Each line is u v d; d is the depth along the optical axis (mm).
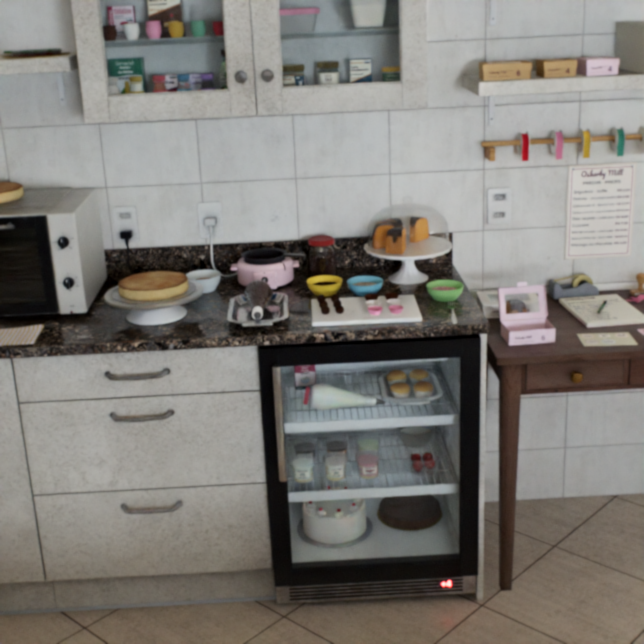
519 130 3099
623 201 3179
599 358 2740
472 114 3077
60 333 2716
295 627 2888
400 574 2889
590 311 3029
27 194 3010
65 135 3054
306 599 2945
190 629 2900
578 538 3276
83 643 2859
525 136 3025
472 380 2696
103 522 2844
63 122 3041
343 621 2905
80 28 2657
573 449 3470
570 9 2985
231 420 2754
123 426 2748
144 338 2648
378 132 3085
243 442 2777
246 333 2652
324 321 2682
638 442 3470
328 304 2821
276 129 3071
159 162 3092
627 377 2806
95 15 2648
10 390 2701
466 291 2922
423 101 2753
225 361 2696
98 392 2712
